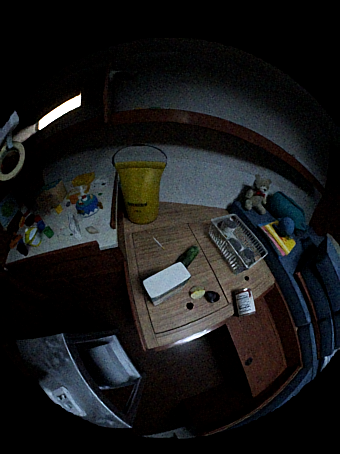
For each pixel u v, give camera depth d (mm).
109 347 493
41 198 398
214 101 367
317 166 391
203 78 248
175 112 346
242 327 453
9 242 228
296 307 322
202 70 193
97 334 405
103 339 542
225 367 464
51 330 513
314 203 653
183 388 416
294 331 276
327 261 200
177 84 301
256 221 624
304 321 243
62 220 398
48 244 315
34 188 469
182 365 569
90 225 392
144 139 565
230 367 410
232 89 273
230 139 529
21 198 339
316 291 245
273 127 383
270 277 499
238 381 295
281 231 483
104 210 449
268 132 424
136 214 585
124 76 216
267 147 399
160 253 554
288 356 225
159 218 700
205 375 497
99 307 797
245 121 421
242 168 658
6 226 218
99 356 399
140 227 644
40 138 312
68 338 213
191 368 549
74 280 470
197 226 686
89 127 345
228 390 293
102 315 760
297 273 372
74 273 423
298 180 578
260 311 501
